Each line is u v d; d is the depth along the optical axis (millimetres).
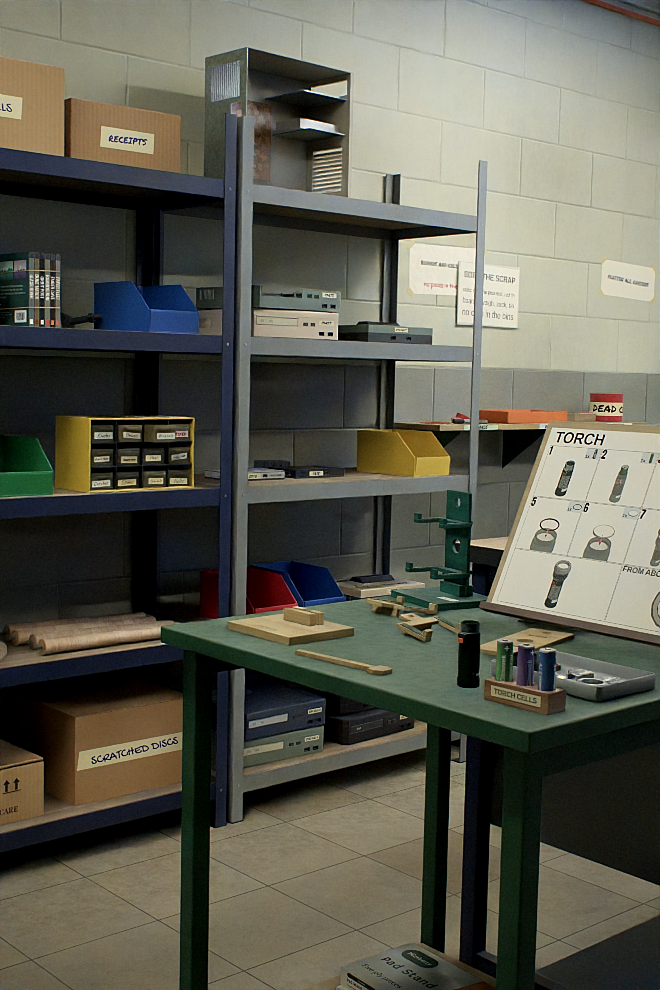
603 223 4807
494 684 1476
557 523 1954
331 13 3860
